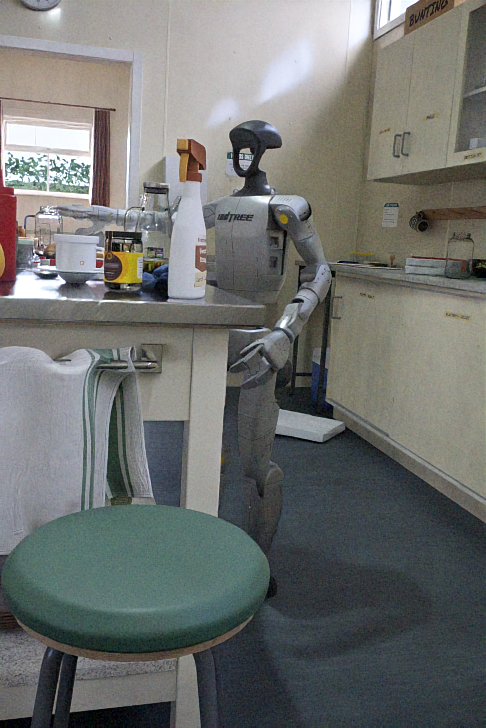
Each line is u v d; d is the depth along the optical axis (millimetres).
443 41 3144
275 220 1811
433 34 3230
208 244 4618
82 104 9032
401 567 2224
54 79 8896
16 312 1042
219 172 4552
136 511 944
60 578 751
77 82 8970
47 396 1025
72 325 1123
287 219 1768
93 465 1068
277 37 4491
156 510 953
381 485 2986
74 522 897
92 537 848
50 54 4204
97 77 9019
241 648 1729
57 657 760
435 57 3210
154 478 2903
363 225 4760
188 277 1164
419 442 3022
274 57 4509
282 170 4654
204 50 4393
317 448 3473
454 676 1667
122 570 771
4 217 1289
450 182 3696
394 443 3242
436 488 2979
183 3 4313
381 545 2380
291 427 3617
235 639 1767
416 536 2473
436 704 1560
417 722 1496
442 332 2853
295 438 3629
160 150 4434
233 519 2526
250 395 1823
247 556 833
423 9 3408
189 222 1157
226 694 1551
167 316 1101
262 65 4499
